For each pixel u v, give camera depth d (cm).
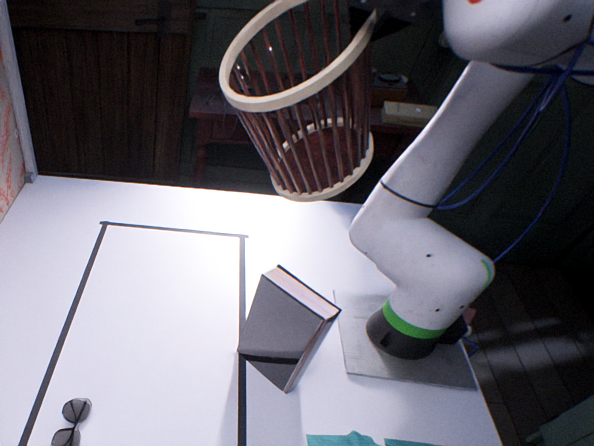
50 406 90.2
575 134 178.6
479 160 194.8
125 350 99.3
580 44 40.7
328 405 89.8
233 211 133.0
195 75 213.6
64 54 192.8
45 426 87.3
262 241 123.8
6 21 110.0
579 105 171.2
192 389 92.6
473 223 217.5
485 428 86.2
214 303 108.4
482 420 87.4
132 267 117.1
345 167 89.8
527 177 196.7
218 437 85.5
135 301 109.0
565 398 178.1
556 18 37.2
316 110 70.1
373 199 90.3
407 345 93.7
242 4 188.0
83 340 101.2
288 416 88.3
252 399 90.9
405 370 94.2
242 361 97.1
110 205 135.4
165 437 85.6
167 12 172.9
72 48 190.4
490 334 200.0
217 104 180.1
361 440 83.8
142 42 184.4
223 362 97.0
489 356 192.0
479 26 38.5
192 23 176.3
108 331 102.9
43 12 179.6
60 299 109.7
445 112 77.3
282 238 124.6
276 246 122.3
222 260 118.7
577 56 42.2
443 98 178.9
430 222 85.8
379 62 195.7
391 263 88.4
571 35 39.9
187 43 182.2
